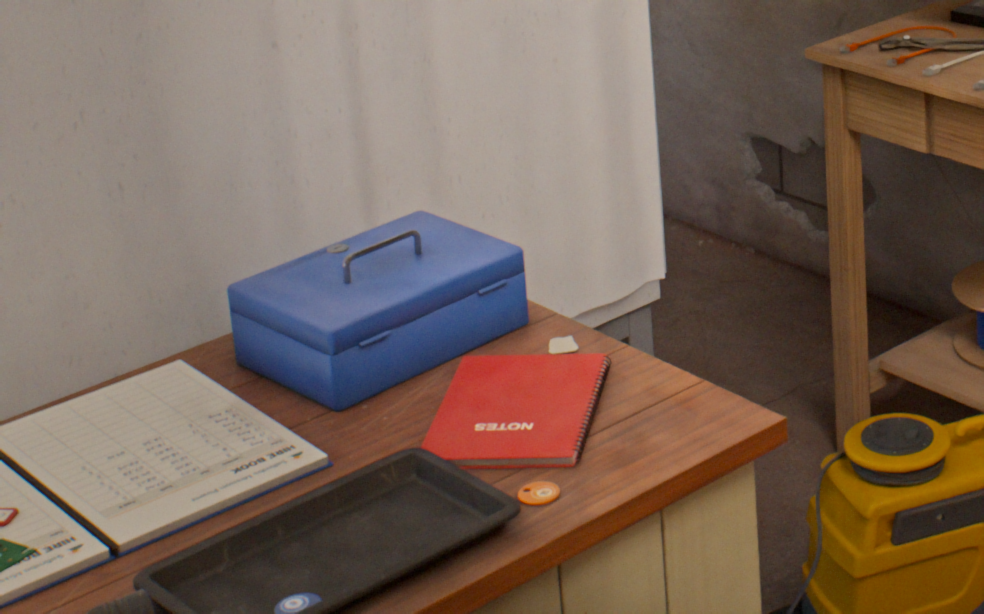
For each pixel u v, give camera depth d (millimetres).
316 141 2382
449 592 1777
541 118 2618
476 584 1794
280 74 2337
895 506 3006
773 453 3815
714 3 4585
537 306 2303
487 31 2524
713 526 2036
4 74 2109
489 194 2576
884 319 4325
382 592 1782
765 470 3758
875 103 3520
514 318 2243
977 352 3761
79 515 1911
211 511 1912
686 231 4797
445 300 2165
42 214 2165
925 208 4262
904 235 4328
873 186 4376
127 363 2256
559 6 2603
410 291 2140
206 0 2244
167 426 2055
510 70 2561
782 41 4455
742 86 4586
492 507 1875
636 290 2799
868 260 4426
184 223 2283
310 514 1884
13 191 2134
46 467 1990
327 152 2392
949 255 4245
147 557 1852
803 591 3031
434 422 2037
